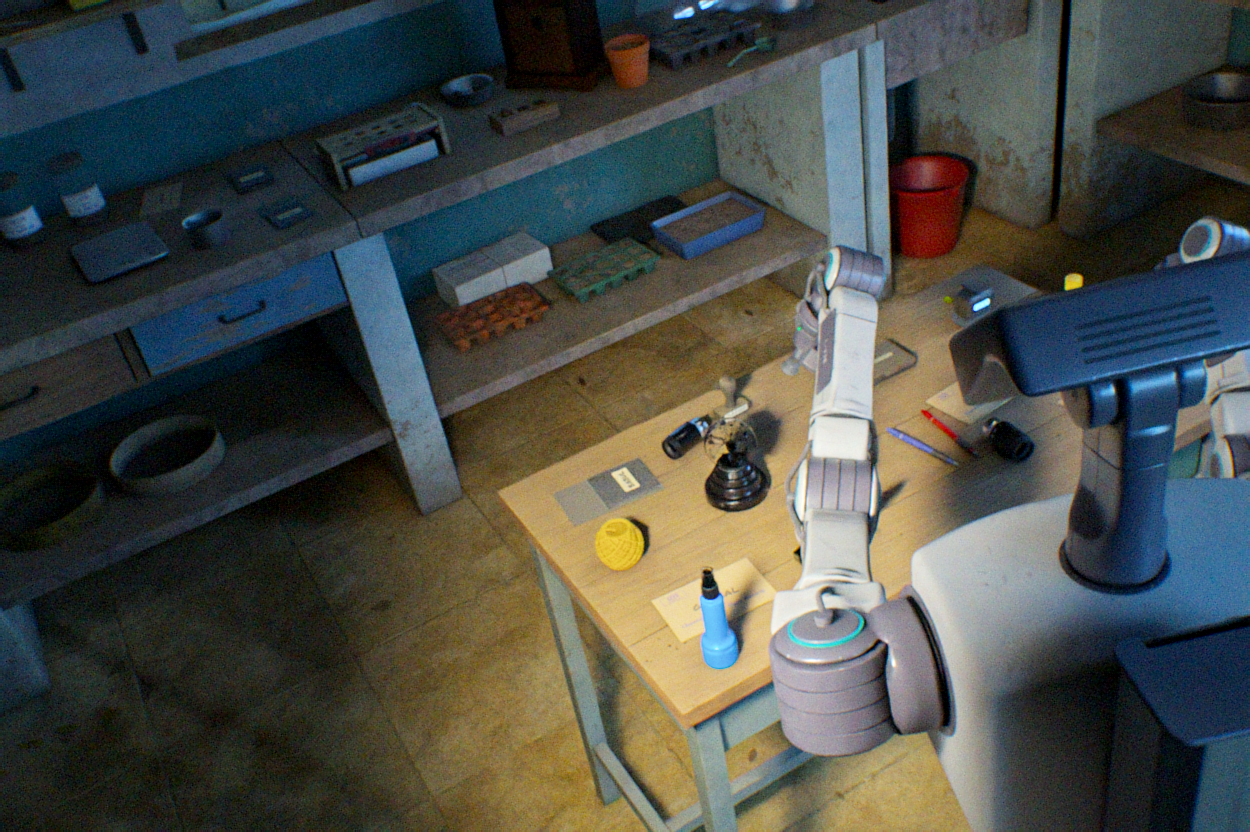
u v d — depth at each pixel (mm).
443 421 3471
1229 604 913
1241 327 829
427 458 3056
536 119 2888
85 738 2691
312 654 2788
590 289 3299
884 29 3103
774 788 2298
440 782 2434
